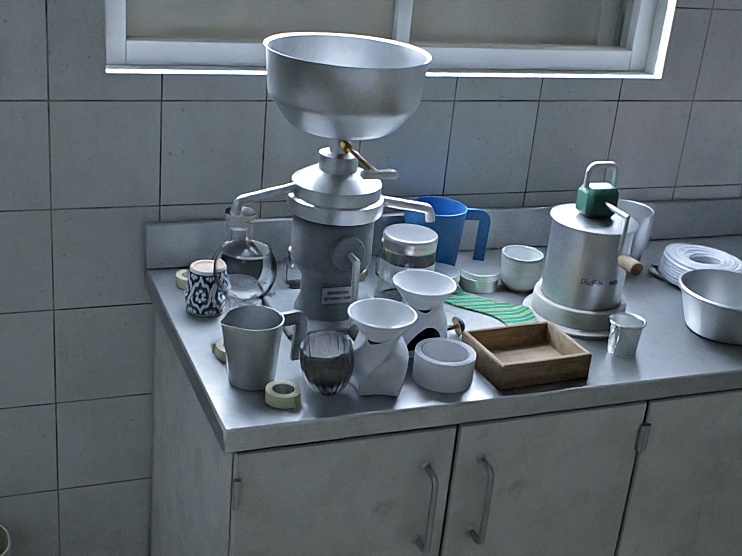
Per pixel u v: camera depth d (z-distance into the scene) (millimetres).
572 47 2337
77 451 2181
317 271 1843
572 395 1775
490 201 2314
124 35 1950
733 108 2460
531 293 2132
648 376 1842
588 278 1942
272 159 2088
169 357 1995
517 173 2311
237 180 2078
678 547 2035
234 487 1593
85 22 1858
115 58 1960
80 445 2178
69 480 2200
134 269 2071
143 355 2151
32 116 1887
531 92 2245
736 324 1959
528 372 1754
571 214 1967
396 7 2143
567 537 1911
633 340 1882
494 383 1751
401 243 1946
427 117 2177
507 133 2262
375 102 1676
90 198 1984
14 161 1906
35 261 1992
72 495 2217
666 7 2319
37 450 2146
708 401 1908
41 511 2204
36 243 1979
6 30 1815
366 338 1664
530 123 2274
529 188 2338
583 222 1934
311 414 1616
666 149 2435
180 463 1962
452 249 2142
